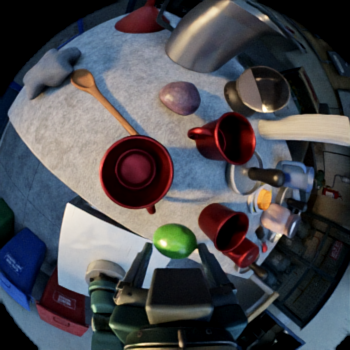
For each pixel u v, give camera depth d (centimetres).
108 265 32.3
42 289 51.3
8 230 34.2
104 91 14.2
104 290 25.3
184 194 26.1
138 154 20.2
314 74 39.4
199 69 17.4
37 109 8.2
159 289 5.5
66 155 15.1
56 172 14.9
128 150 19.5
